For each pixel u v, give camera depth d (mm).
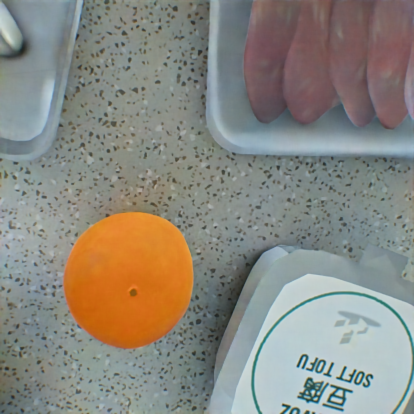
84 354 277
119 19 245
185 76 255
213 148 265
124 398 287
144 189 264
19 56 239
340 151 252
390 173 283
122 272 217
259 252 281
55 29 238
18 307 266
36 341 272
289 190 276
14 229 258
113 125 255
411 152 258
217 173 268
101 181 259
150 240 221
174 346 285
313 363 252
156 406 291
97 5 242
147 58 250
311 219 281
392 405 264
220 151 266
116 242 219
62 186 257
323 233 284
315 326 248
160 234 225
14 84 241
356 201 283
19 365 273
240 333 243
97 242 221
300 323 246
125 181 261
